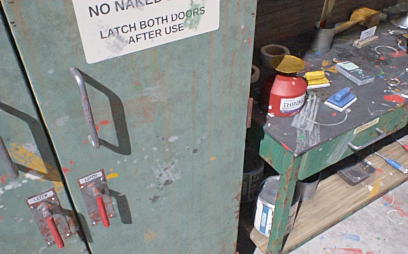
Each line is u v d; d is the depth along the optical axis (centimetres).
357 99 127.8
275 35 160.7
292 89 115.4
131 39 69.2
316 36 151.8
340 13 175.6
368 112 121.9
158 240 110.2
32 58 61.6
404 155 197.4
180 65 78.7
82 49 65.3
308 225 163.4
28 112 66.4
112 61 69.7
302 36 167.6
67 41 63.1
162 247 113.4
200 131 93.5
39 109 69.8
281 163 118.3
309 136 112.8
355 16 176.2
